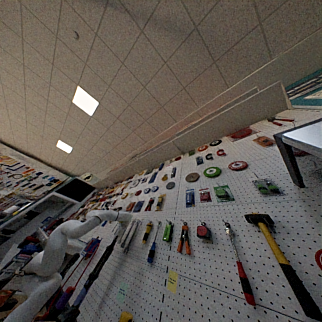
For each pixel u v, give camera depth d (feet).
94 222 1.917
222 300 1.147
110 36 5.644
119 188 6.999
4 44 6.974
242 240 1.448
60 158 16.874
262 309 0.979
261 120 3.693
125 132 10.184
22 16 5.810
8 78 8.690
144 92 7.271
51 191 9.945
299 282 0.919
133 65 6.328
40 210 12.162
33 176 16.337
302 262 1.053
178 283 1.474
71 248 3.581
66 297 2.034
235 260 1.333
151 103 7.704
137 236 2.666
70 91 8.360
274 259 1.166
